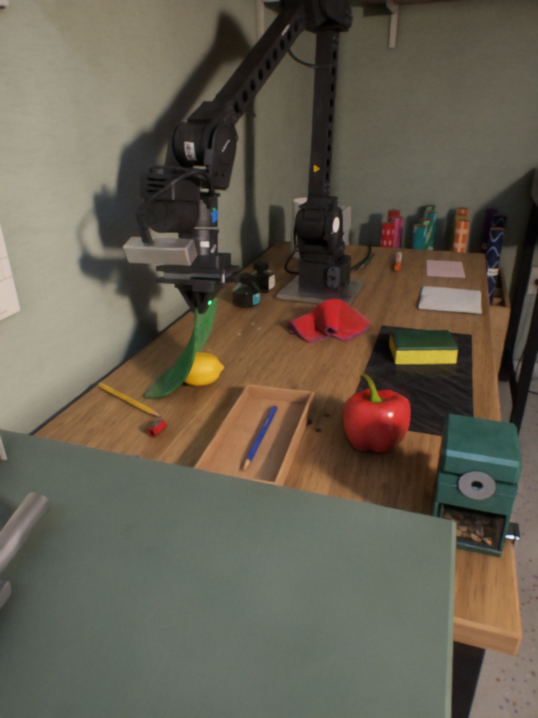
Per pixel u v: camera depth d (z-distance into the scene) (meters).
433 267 1.381
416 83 2.085
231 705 0.260
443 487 0.505
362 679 0.271
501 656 1.234
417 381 0.838
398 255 1.435
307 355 0.929
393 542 0.353
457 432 0.515
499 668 1.208
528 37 1.916
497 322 1.864
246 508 0.384
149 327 1.021
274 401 0.784
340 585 0.323
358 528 0.365
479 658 0.486
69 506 0.389
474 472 0.486
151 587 0.324
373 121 2.190
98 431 0.727
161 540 0.358
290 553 0.346
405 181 2.249
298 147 1.806
